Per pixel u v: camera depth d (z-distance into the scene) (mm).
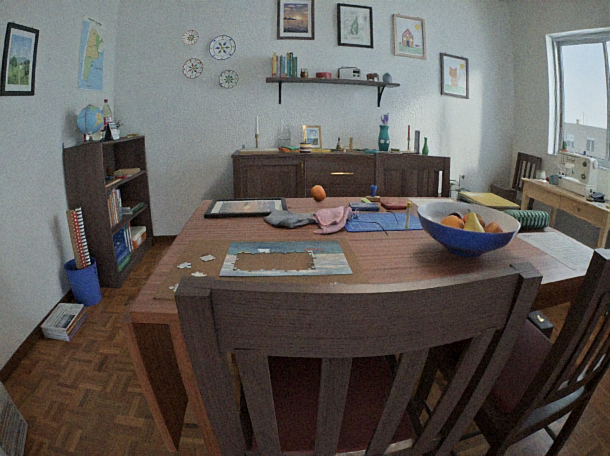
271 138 2850
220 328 326
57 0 1364
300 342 325
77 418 1008
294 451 559
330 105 2805
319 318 316
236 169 2450
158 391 647
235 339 329
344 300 309
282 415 655
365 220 1081
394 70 2745
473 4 2553
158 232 3004
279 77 2494
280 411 667
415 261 775
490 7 2562
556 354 443
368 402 687
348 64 2704
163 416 646
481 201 1230
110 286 2138
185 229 999
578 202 1698
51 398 1067
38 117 1502
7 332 1177
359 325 317
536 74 2442
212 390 358
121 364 1403
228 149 2844
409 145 2966
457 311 327
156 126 2716
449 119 2917
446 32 2648
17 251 1360
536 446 837
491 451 570
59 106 1727
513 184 2954
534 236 929
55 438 864
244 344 330
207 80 2644
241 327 324
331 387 363
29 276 1461
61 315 1593
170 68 2573
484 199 1267
